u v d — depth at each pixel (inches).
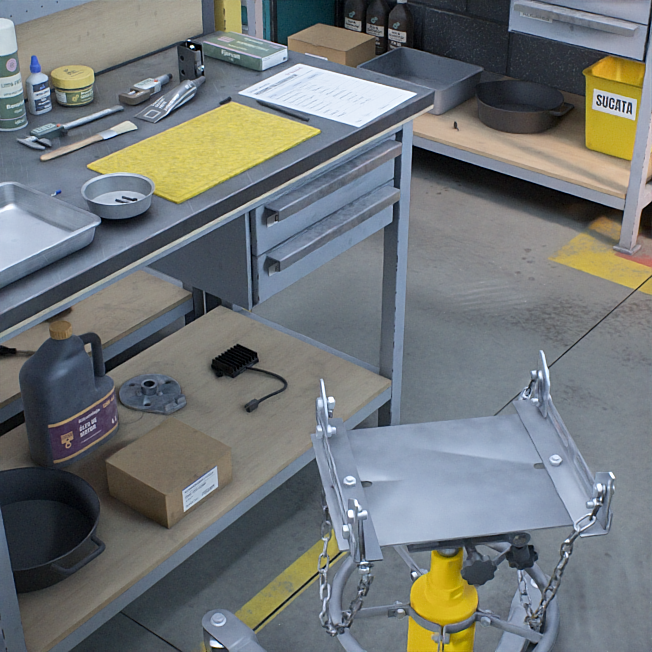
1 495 95.29
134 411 106.66
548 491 63.76
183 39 106.48
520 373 125.20
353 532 58.69
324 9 188.61
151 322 120.64
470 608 68.65
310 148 86.88
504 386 123.20
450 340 130.48
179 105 92.89
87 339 98.98
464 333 131.68
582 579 99.74
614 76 157.35
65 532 93.04
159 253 79.07
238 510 97.54
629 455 113.72
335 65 101.38
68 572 85.56
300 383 110.45
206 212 78.95
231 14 109.91
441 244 148.97
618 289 139.90
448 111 165.89
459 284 140.68
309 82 97.94
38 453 99.32
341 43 172.91
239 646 88.04
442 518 61.90
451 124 162.03
